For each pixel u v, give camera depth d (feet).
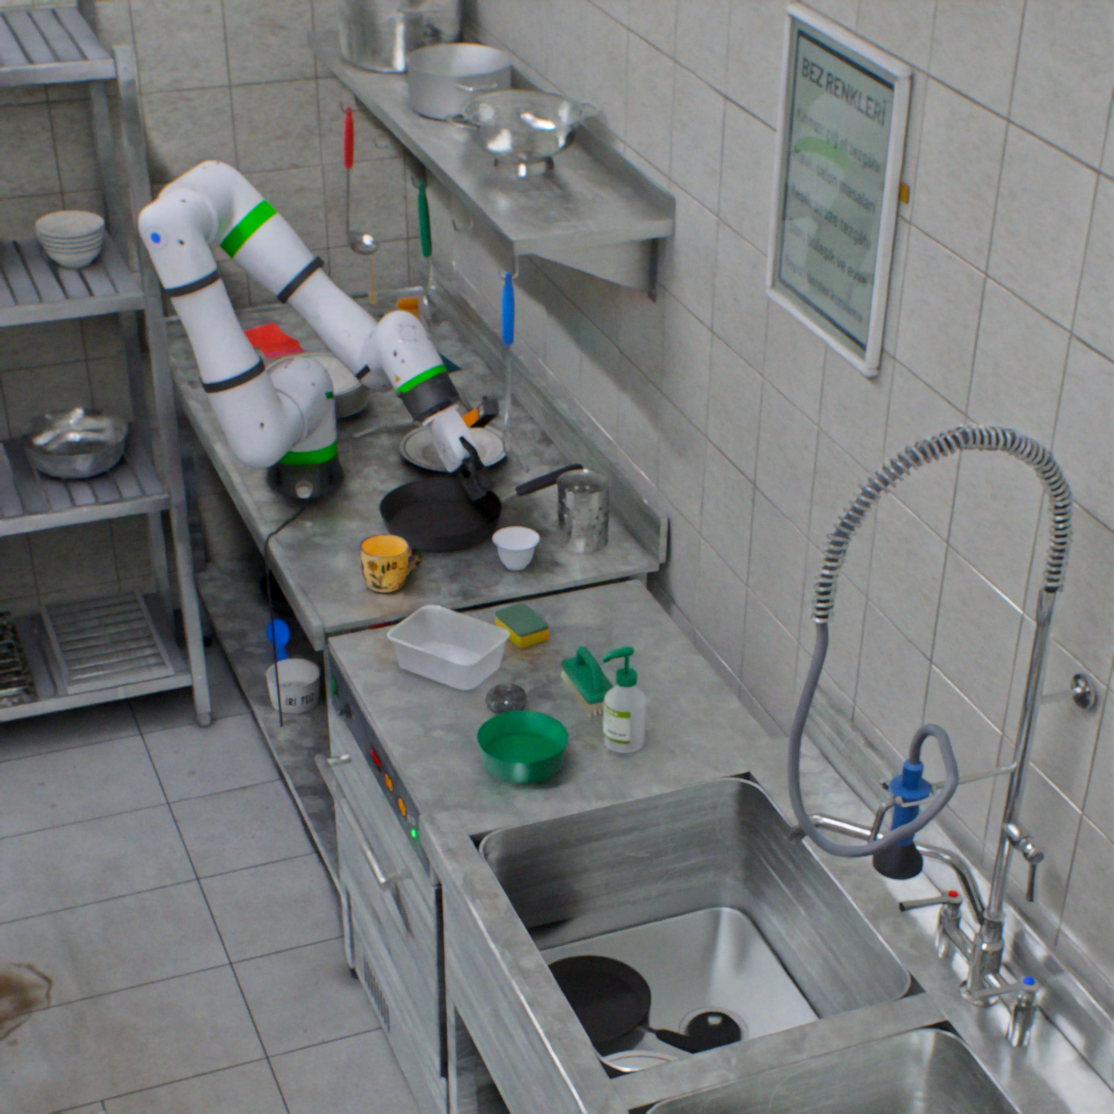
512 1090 9.961
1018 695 8.984
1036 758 8.955
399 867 11.259
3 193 14.473
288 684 15.106
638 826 10.591
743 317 10.818
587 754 10.911
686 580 12.364
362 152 15.325
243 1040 13.071
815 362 10.143
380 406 14.265
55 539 16.131
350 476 13.377
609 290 12.546
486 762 10.695
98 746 15.750
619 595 12.310
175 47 14.370
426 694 11.360
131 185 13.386
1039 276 8.151
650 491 12.611
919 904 9.250
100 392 15.586
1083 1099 8.746
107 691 15.484
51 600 16.421
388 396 14.403
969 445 7.369
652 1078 8.788
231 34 14.469
